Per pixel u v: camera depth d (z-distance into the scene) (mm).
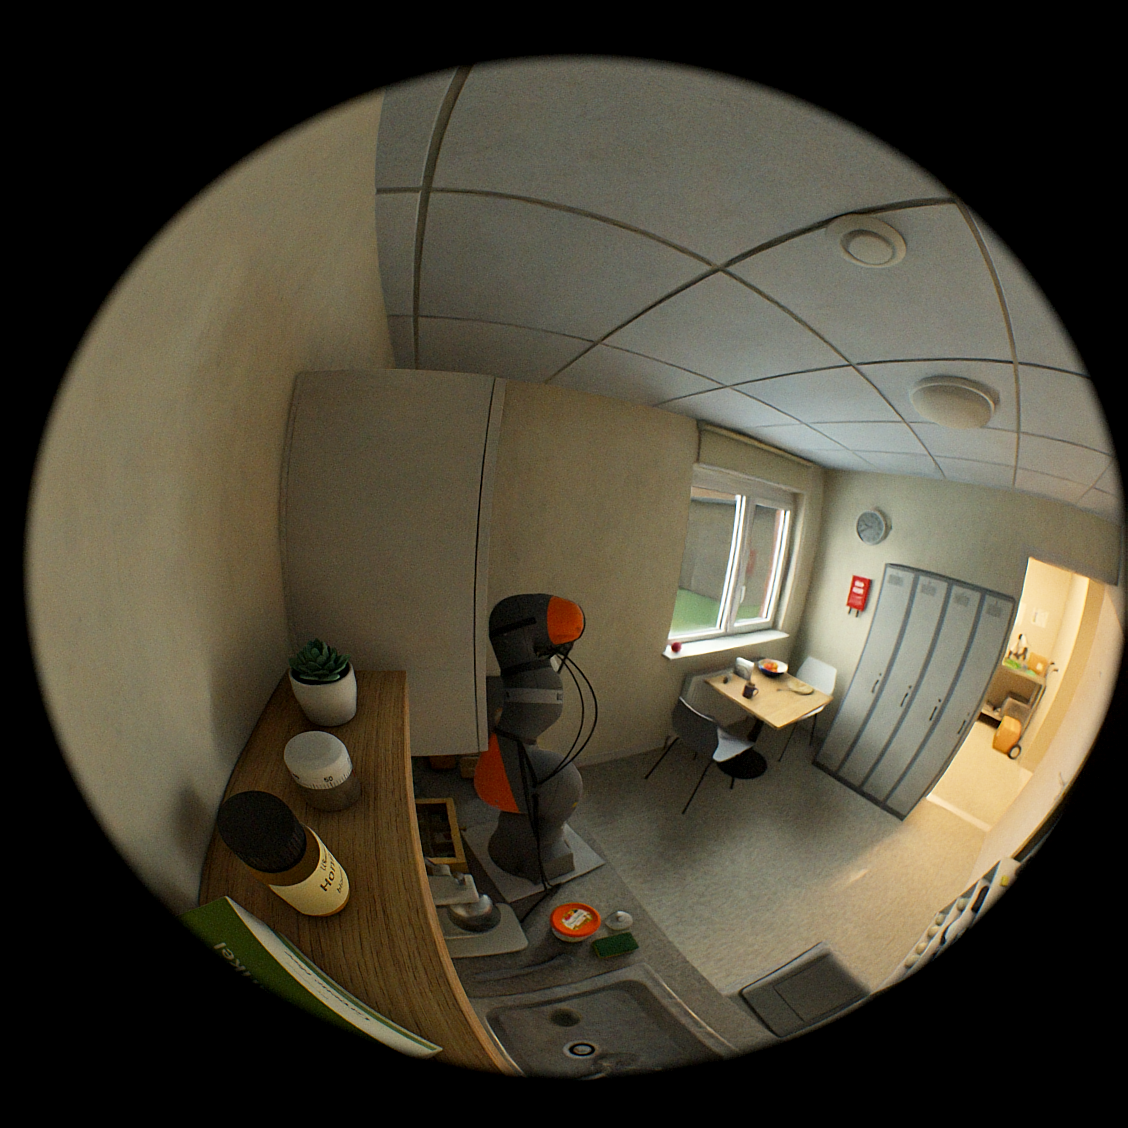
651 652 2290
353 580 468
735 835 1562
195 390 139
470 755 1065
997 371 304
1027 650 1452
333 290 349
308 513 419
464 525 516
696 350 1029
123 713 62
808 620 2873
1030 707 1265
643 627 2214
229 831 74
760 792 1944
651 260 546
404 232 402
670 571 2194
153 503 120
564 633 830
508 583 1824
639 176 267
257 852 74
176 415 124
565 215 404
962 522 1458
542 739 2136
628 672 2257
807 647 2855
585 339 1075
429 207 335
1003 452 677
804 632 2905
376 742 313
